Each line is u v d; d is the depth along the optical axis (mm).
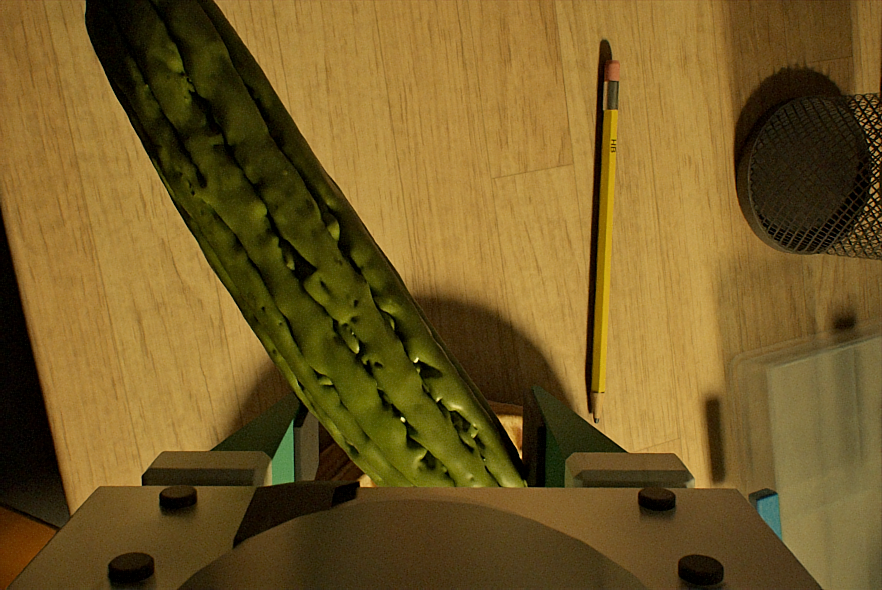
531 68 438
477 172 434
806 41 493
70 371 379
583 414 470
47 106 365
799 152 448
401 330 217
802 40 492
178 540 139
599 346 461
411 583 83
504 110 435
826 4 495
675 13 463
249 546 100
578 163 452
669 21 462
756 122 485
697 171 478
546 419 213
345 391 212
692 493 158
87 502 153
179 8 212
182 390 396
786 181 495
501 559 90
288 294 210
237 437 198
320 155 406
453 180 430
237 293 219
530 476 226
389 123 416
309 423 227
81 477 385
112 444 388
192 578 101
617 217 464
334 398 217
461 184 432
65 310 376
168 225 386
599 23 448
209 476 167
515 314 449
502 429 233
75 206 373
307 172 215
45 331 374
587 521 146
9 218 365
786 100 488
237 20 387
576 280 459
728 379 500
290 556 92
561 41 442
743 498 156
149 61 209
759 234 490
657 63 462
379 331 212
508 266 445
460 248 435
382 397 215
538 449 214
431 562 87
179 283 391
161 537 140
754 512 150
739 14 476
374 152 415
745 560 133
